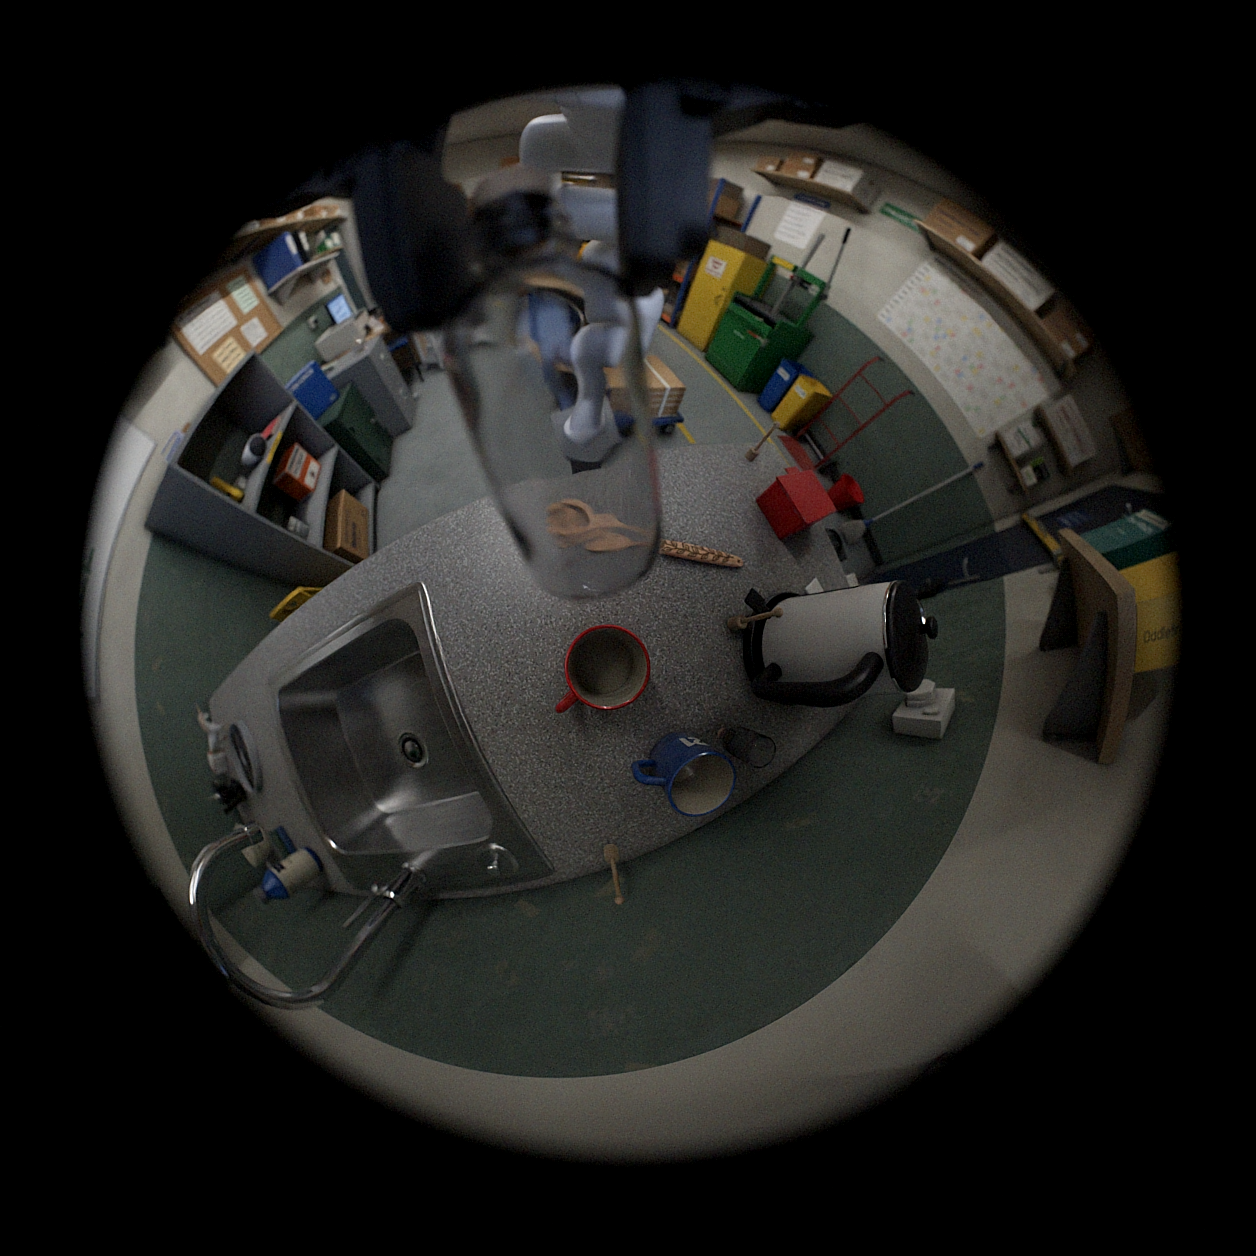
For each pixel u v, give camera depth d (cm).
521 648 31.4
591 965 11.4
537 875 25.5
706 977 8.1
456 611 30.5
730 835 27.0
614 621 34.0
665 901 19.3
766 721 35.5
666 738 31.3
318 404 45.7
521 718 30.0
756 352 134.3
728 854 23.7
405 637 35.1
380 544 108.6
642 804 30.6
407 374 127.7
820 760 32.2
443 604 30.3
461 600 30.9
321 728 28.9
